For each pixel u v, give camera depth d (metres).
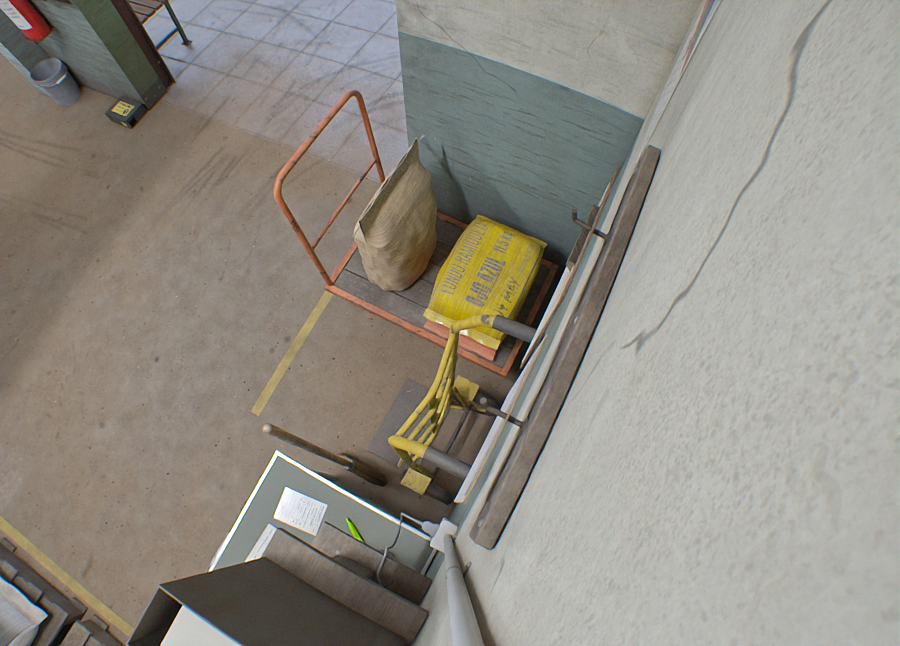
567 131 1.614
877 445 0.070
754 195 0.184
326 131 2.913
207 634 0.394
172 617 0.456
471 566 0.528
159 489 2.204
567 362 0.495
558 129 1.628
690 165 0.359
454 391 1.952
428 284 2.300
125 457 2.259
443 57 1.576
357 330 2.461
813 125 0.148
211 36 3.326
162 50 3.305
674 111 0.636
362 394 2.351
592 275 0.590
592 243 1.385
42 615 1.813
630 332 0.328
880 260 0.088
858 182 0.107
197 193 2.791
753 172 0.196
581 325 0.508
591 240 1.529
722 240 0.206
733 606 0.085
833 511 0.072
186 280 2.589
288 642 0.443
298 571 0.688
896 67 0.112
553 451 0.407
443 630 0.458
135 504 2.178
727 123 0.282
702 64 0.523
